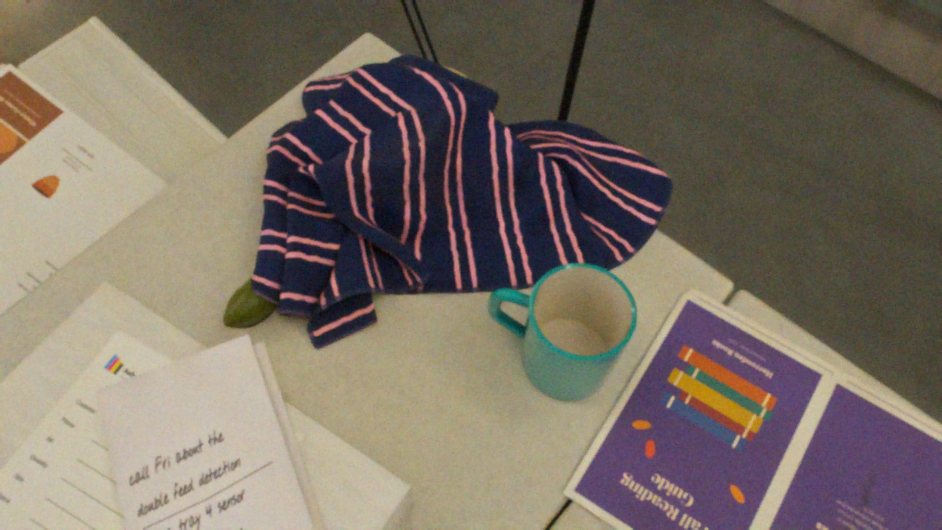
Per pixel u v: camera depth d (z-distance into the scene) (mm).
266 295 671
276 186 718
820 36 2280
